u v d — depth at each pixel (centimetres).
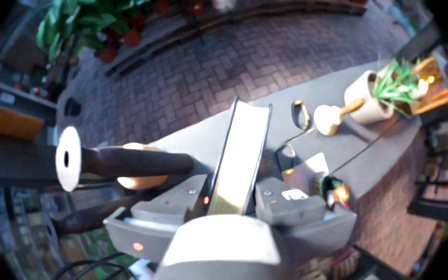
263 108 13.5
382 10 126.1
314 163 33.2
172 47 157.7
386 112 23.2
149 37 134.0
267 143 35.6
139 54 143.8
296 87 36.6
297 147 34.4
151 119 147.9
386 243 81.2
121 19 96.1
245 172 12.8
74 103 153.7
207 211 12.9
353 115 31.8
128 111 154.3
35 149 12.0
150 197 32.4
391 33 119.8
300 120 35.2
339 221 5.3
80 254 115.0
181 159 30.7
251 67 142.4
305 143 34.3
